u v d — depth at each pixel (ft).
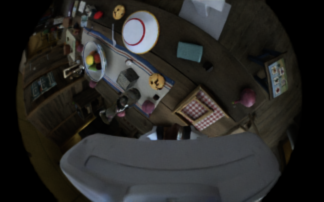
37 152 2.359
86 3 1.269
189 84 1.380
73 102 5.562
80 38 2.002
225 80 1.103
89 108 6.823
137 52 1.453
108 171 0.177
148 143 0.287
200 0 0.761
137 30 1.133
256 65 2.248
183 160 0.209
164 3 2.626
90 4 1.262
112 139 0.302
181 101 1.580
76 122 7.696
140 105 2.072
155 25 1.110
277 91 1.198
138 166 0.197
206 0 0.726
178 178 0.165
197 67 1.209
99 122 8.433
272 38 1.308
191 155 0.222
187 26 0.989
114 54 1.718
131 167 0.200
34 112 2.361
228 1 1.593
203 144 0.257
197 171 0.175
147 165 0.201
